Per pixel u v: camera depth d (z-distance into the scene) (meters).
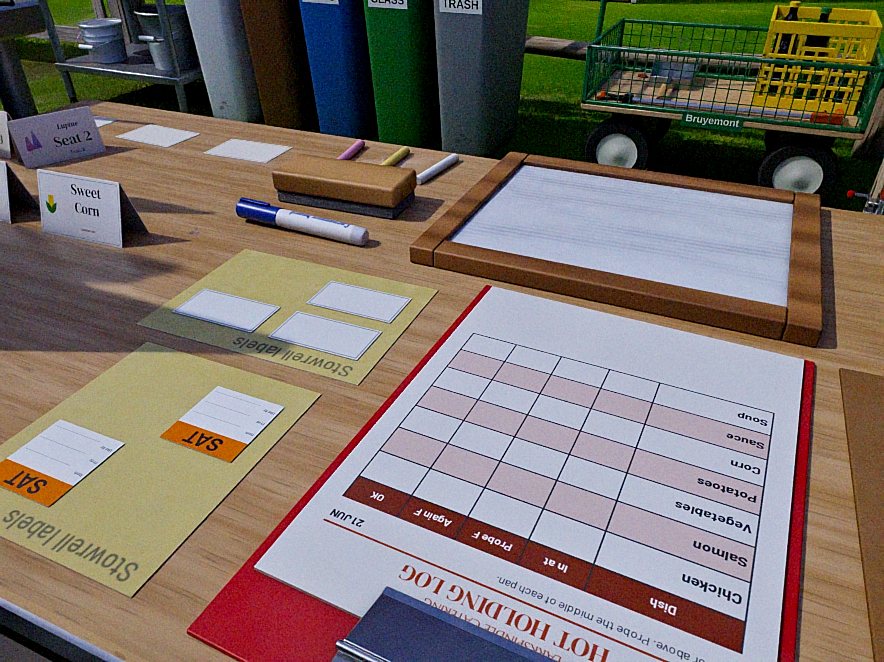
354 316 0.489
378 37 2.699
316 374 0.434
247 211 0.610
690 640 0.277
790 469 0.355
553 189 0.654
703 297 0.478
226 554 0.320
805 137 2.300
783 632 0.282
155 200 0.666
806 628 0.287
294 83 3.003
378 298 0.508
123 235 0.602
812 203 0.610
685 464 0.359
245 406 0.406
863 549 0.316
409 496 0.342
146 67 3.396
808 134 2.336
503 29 2.617
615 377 0.420
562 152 2.922
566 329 0.465
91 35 3.385
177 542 0.325
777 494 0.341
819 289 0.486
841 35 2.226
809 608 0.295
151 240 0.594
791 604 0.293
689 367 0.428
